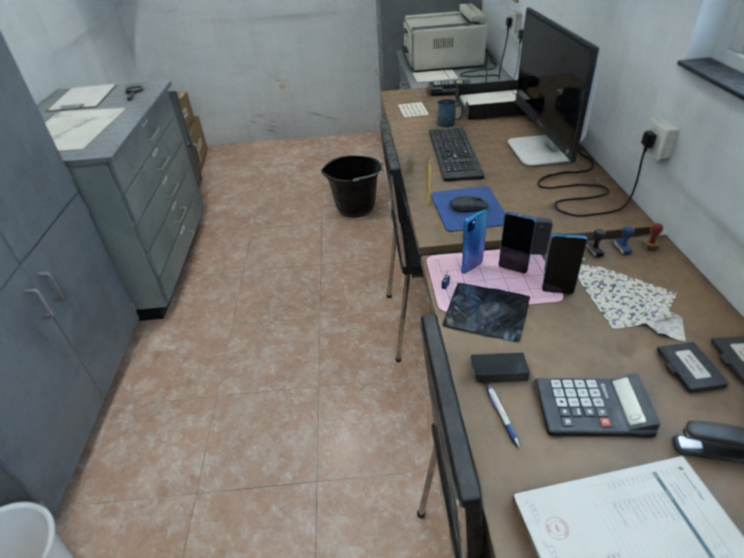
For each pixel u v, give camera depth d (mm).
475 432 929
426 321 1006
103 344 1930
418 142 1930
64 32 2626
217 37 3417
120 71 3239
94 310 1888
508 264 1279
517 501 798
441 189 1638
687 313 1135
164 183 2357
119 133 1994
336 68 3597
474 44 2626
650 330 1102
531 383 1009
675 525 756
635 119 1483
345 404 1911
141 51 3438
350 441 1785
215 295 2463
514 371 1004
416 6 2938
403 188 1685
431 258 1346
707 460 861
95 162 1833
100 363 1897
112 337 2002
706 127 1190
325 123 3842
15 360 1445
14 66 1557
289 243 2777
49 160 1693
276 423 1863
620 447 889
